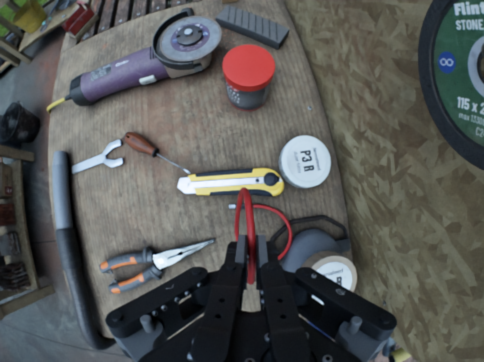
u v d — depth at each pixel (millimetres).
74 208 350
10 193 948
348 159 326
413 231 190
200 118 365
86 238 346
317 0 261
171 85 368
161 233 351
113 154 358
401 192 207
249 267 150
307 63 376
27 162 1145
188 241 351
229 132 364
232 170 346
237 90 293
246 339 66
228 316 71
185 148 361
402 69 159
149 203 354
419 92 147
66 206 324
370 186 273
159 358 55
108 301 339
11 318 1033
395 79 174
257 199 357
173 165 359
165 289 91
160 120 363
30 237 1109
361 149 280
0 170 879
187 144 361
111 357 1060
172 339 64
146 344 65
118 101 365
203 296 103
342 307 78
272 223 355
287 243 338
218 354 52
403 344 191
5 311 587
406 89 163
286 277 108
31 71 1200
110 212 351
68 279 297
